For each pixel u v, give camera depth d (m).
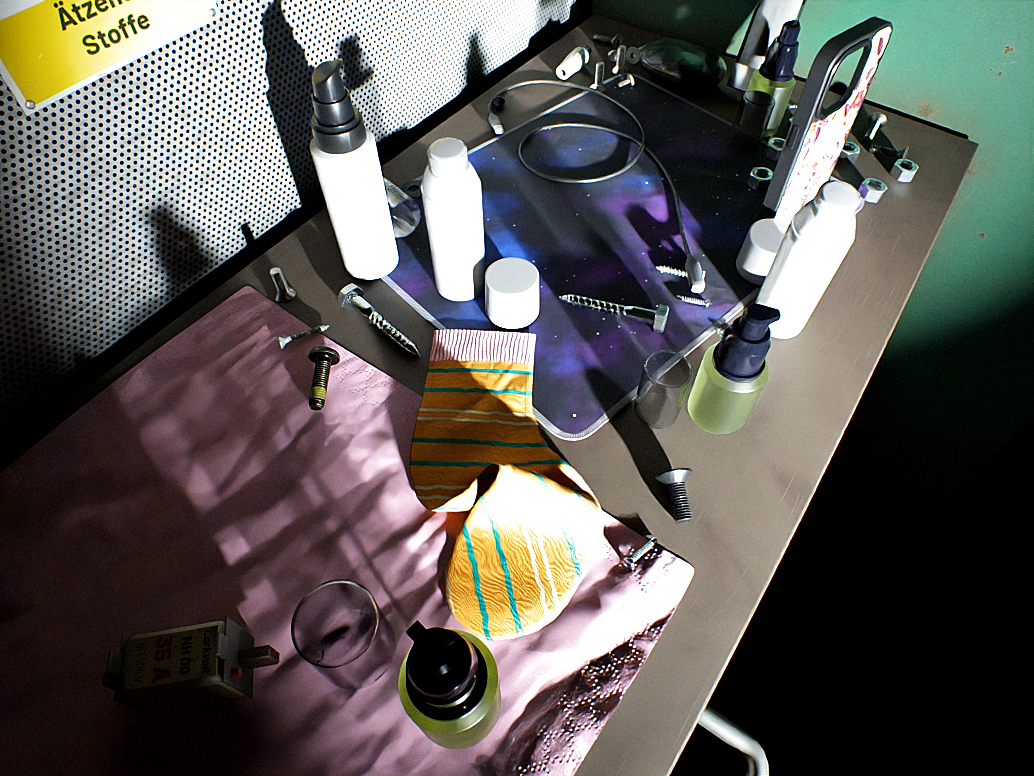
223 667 0.279
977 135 0.579
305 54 0.458
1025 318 0.664
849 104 0.426
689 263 0.455
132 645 0.285
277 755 0.292
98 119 0.363
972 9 0.517
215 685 0.280
